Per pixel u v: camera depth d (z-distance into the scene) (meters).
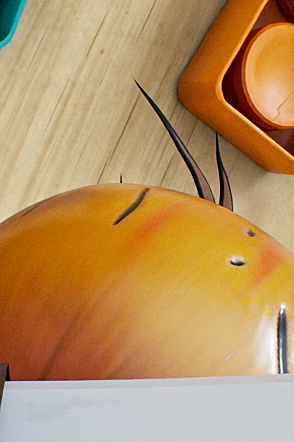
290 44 0.431
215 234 0.113
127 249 0.107
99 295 0.103
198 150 0.453
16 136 0.406
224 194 0.144
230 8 0.436
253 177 0.471
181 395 0.069
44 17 0.406
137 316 0.101
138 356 0.099
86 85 0.420
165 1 0.435
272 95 0.429
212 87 0.405
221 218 0.117
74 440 0.060
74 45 0.414
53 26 0.408
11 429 0.062
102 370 0.099
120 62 0.427
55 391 0.070
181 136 0.447
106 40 0.422
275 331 0.104
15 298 0.107
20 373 0.103
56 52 0.411
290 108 0.435
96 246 0.108
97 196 0.120
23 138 0.408
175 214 0.115
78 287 0.105
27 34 0.403
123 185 0.125
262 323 0.104
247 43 0.421
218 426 0.062
